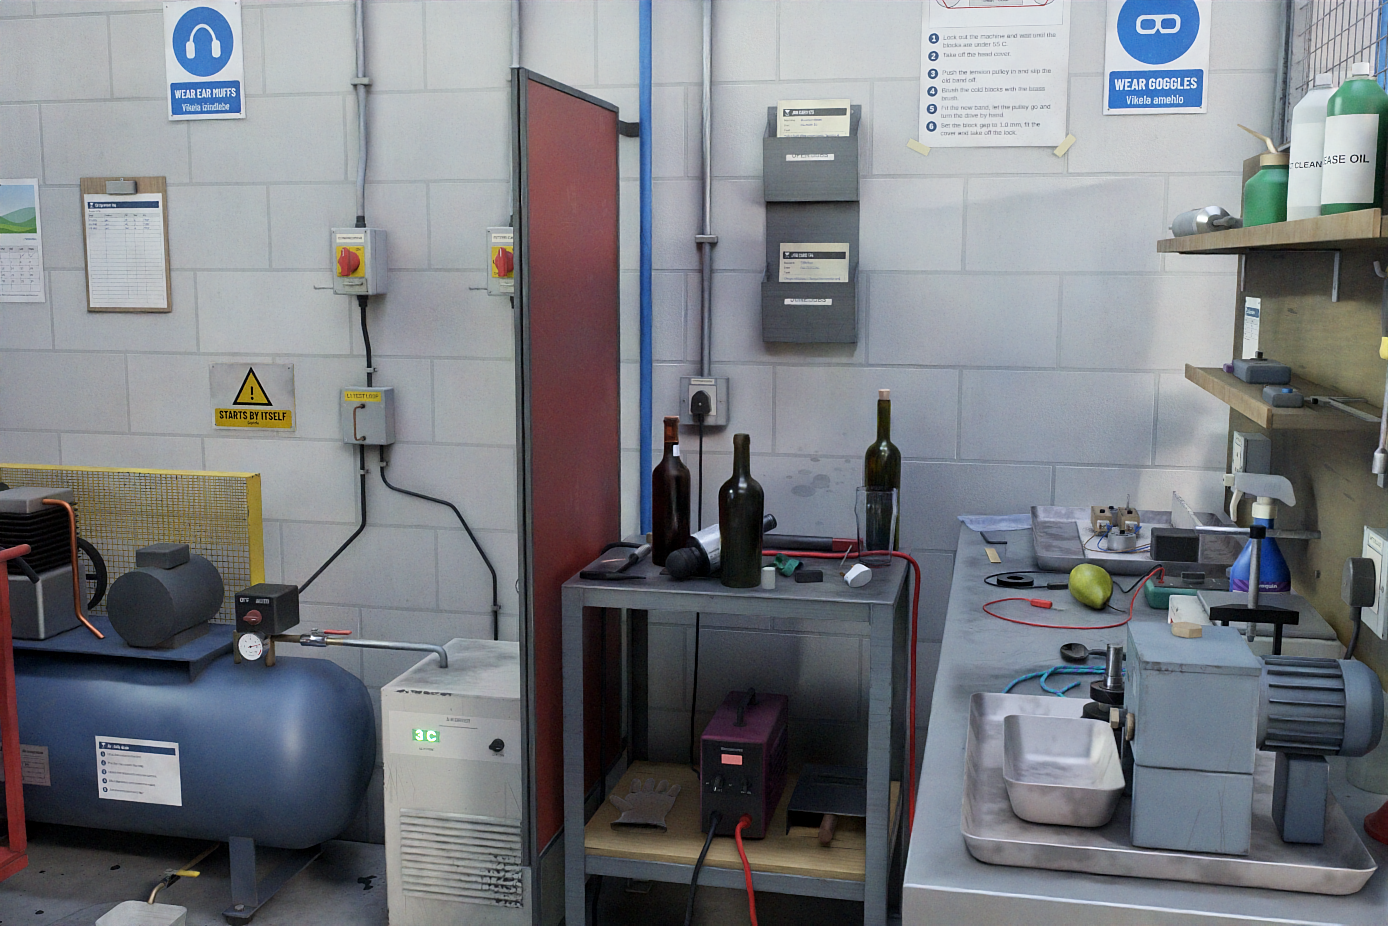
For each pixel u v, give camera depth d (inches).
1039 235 112.83
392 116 123.40
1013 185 112.74
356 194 123.35
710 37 115.74
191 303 130.22
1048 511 110.84
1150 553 95.11
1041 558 92.38
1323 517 75.73
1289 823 48.78
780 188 115.19
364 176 123.55
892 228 115.30
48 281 133.22
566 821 104.94
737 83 116.43
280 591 118.21
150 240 129.97
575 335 107.20
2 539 121.68
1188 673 47.29
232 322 129.56
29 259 133.22
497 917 111.31
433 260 124.42
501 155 121.72
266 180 126.87
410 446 127.37
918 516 118.12
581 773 104.13
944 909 45.81
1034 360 114.27
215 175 127.90
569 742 103.99
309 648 132.49
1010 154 112.46
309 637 118.64
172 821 117.93
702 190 117.65
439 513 127.65
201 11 125.83
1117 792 49.36
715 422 119.03
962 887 45.75
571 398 106.73
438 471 127.10
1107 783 52.72
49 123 130.89
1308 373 80.59
